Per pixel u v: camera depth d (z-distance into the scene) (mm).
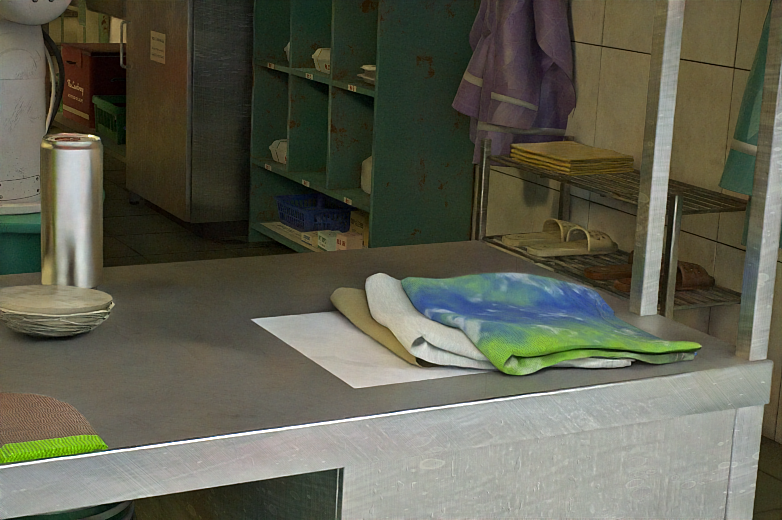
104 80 6117
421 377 1185
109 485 1003
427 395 1142
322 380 1166
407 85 4124
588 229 3631
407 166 4182
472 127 4169
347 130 4394
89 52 6082
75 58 6216
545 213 4004
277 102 4903
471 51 4198
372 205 4158
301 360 1216
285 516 1201
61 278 1371
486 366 1211
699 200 3273
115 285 1425
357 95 4384
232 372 1176
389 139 4135
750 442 1290
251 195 4934
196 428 1047
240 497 1287
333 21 4296
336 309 1376
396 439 1107
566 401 1177
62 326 1216
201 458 1032
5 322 1229
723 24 3325
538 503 1194
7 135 1703
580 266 3509
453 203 4283
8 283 1414
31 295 1243
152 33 5080
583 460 1207
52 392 1109
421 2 4086
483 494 1165
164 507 1471
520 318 1281
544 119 3920
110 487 1004
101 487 1001
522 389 1168
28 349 1211
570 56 3813
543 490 1194
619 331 1304
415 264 1568
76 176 1351
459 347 1204
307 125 4651
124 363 1186
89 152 1353
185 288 1426
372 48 4372
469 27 4177
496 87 3818
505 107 3801
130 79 5324
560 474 1198
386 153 4140
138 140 5293
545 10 3794
